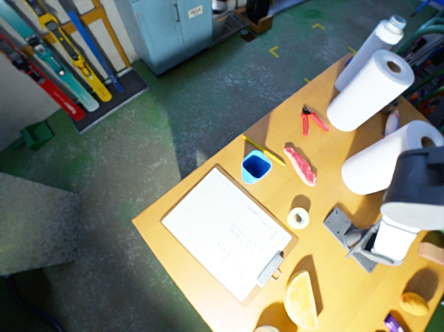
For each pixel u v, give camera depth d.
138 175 1.297
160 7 1.064
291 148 0.563
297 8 2.035
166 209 0.499
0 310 0.965
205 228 0.484
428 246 0.467
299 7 2.046
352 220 0.511
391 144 0.378
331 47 1.832
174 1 1.085
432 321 1.057
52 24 0.892
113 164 1.313
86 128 1.362
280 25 1.897
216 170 0.536
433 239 0.501
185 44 1.422
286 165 0.555
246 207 0.507
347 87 0.516
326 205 0.522
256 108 1.520
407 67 0.411
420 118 0.649
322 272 0.464
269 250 0.474
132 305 1.038
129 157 1.336
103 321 0.996
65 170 1.280
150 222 0.486
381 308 0.437
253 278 0.451
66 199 1.085
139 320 1.014
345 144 0.589
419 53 0.738
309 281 0.456
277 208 0.514
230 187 0.522
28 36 0.850
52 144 1.340
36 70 0.976
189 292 0.437
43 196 0.909
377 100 0.450
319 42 1.844
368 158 0.448
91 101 1.383
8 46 0.815
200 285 0.444
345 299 0.444
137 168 1.313
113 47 1.398
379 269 0.470
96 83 1.320
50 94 1.133
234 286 0.443
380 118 0.634
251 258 0.466
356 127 0.613
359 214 0.518
